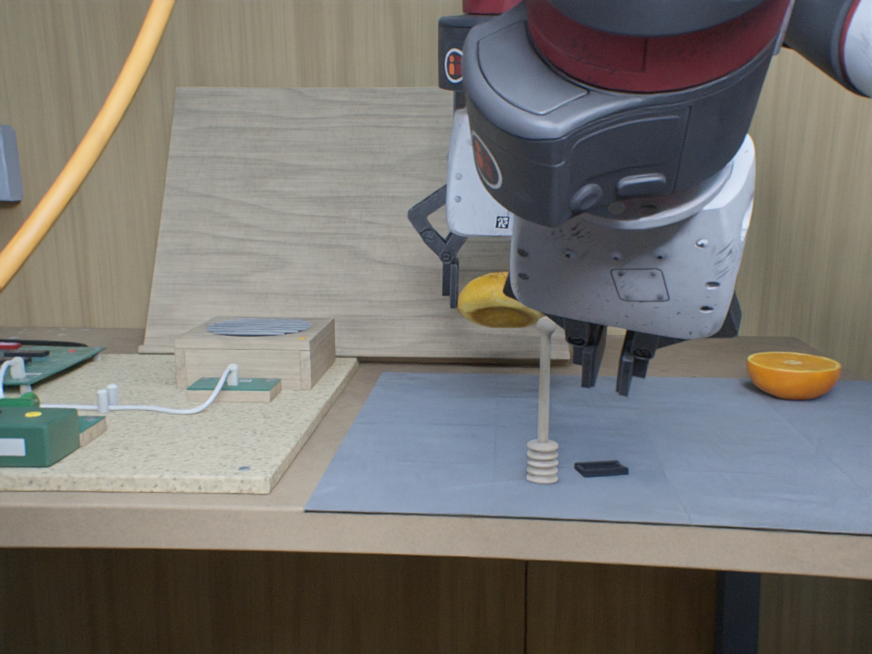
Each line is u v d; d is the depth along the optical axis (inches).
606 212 14.31
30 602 50.57
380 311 38.78
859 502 23.11
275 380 31.54
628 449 26.96
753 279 43.61
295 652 49.89
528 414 30.58
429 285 38.96
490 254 39.17
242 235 40.37
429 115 41.44
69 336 44.41
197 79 43.93
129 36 43.80
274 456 25.02
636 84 11.77
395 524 22.50
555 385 34.45
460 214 29.81
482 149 13.19
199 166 41.57
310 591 49.07
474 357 37.36
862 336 43.75
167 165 41.71
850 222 42.73
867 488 24.06
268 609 49.50
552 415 30.46
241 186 41.10
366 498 23.11
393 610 48.88
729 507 22.64
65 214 45.88
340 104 41.97
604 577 47.42
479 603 48.35
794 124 42.05
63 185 10.71
